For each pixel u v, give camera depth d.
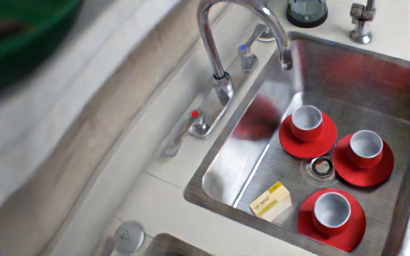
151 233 0.573
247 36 0.850
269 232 0.571
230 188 0.753
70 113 0.150
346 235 0.735
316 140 0.872
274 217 0.770
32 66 0.147
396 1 0.926
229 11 0.763
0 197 0.129
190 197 0.608
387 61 0.795
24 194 0.412
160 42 0.609
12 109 0.122
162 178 0.632
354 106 0.951
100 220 0.557
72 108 0.151
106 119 0.539
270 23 0.517
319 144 0.864
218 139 0.676
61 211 0.479
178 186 0.622
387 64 0.801
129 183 0.614
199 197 0.608
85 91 0.156
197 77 0.723
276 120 0.900
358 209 0.764
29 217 0.428
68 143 0.467
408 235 0.566
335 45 0.826
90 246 0.541
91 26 0.149
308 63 0.897
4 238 0.413
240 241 0.565
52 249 0.460
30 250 0.445
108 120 0.544
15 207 0.408
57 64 0.135
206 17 0.570
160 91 0.632
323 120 0.905
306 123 0.890
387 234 0.750
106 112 0.534
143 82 0.600
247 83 0.762
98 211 0.547
